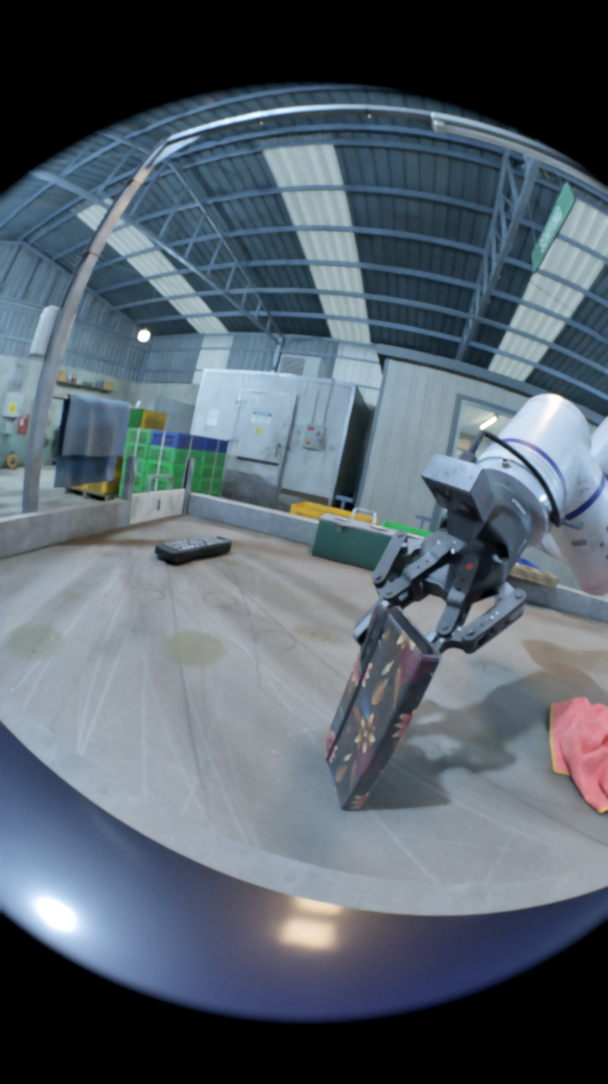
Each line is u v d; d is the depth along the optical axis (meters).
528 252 3.049
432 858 0.178
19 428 5.851
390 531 0.948
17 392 5.402
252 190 3.155
